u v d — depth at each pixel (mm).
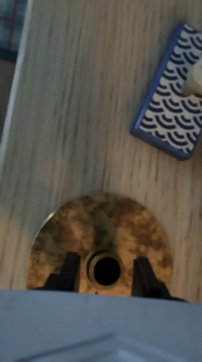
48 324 63
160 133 180
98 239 177
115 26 190
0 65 908
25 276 168
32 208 171
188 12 204
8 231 167
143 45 194
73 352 55
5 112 902
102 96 185
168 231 190
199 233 195
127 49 191
